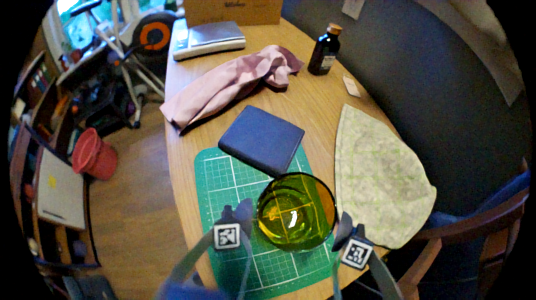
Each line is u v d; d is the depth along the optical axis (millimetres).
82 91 601
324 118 310
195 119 244
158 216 786
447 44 132
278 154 235
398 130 350
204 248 84
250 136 243
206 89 245
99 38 545
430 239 147
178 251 714
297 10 523
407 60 252
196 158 234
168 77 320
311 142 278
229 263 172
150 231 730
